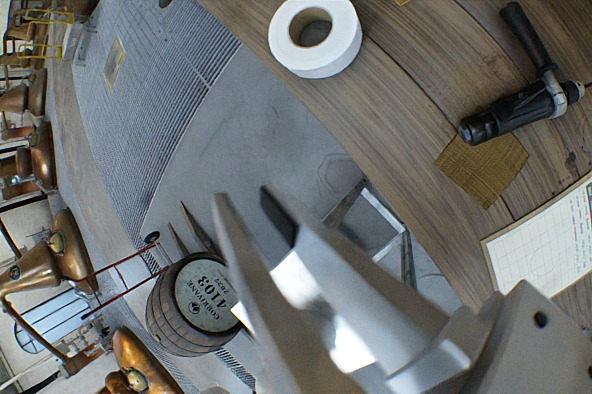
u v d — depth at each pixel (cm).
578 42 17.0
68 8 170.7
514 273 31.8
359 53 34.0
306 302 54.7
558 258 27.4
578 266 25.4
